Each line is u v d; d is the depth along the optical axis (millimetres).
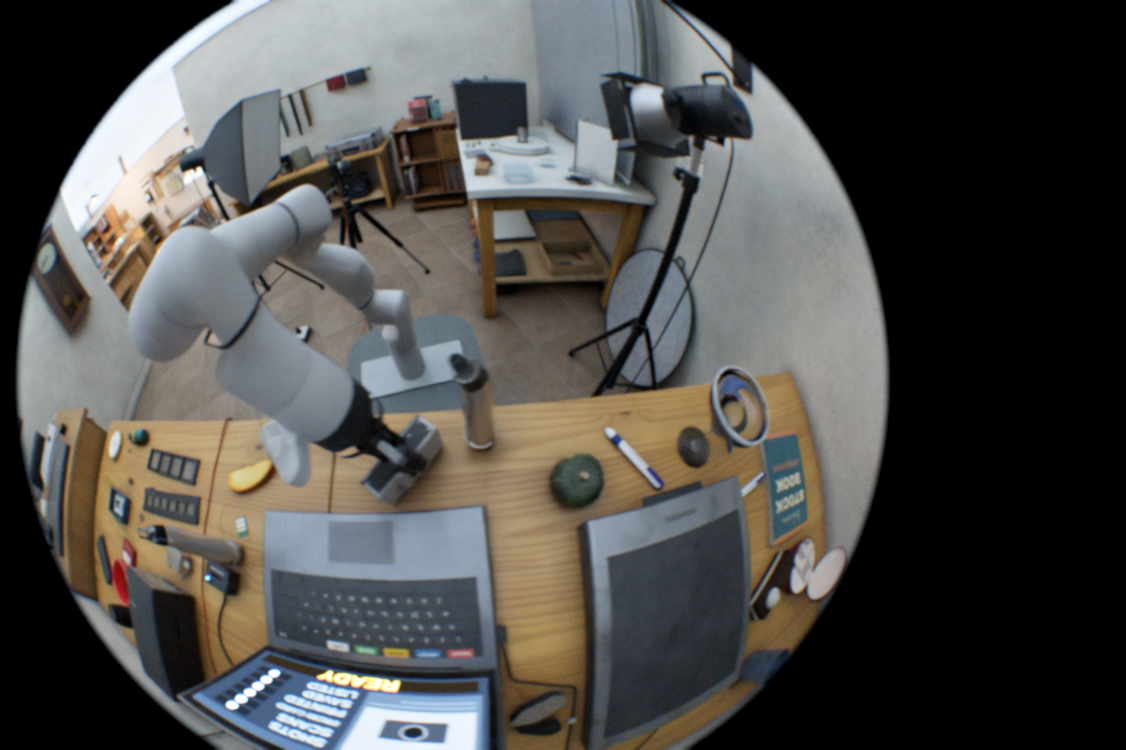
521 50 1345
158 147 1956
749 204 429
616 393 1257
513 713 220
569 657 263
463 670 260
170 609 237
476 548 351
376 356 1111
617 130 455
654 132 388
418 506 403
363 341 1157
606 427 430
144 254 1637
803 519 234
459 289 1688
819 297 268
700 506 293
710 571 240
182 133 2015
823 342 278
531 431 443
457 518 375
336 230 2271
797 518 243
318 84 1510
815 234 220
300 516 390
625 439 416
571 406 455
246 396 204
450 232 2019
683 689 145
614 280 1302
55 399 629
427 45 1328
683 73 361
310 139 1974
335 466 445
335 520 385
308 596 324
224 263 156
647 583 259
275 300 1878
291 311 1783
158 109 1277
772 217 358
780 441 334
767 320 487
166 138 1912
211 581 314
